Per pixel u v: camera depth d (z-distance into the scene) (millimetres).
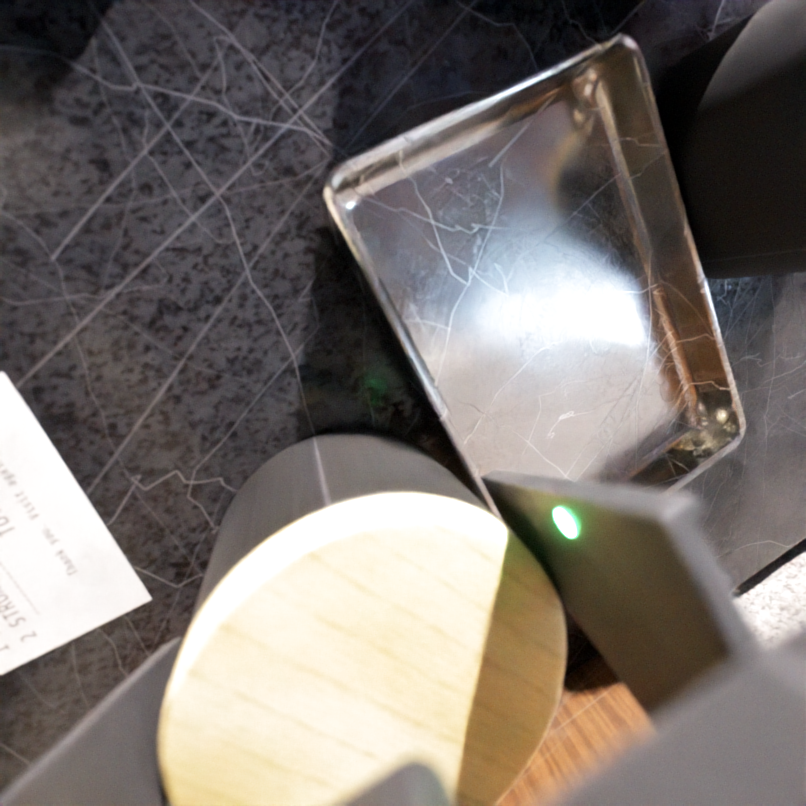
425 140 110
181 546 124
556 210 137
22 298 104
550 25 131
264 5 109
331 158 119
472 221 130
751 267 138
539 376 145
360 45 117
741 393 179
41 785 57
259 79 111
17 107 98
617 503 50
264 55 110
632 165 138
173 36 104
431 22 121
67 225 104
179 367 116
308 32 113
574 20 133
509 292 137
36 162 101
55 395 109
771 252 126
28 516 111
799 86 100
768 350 180
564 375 148
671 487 150
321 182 119
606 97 133
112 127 104
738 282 169
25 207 101
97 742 68
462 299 133
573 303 144
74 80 100
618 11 137
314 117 116
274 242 118
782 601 198
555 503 68
